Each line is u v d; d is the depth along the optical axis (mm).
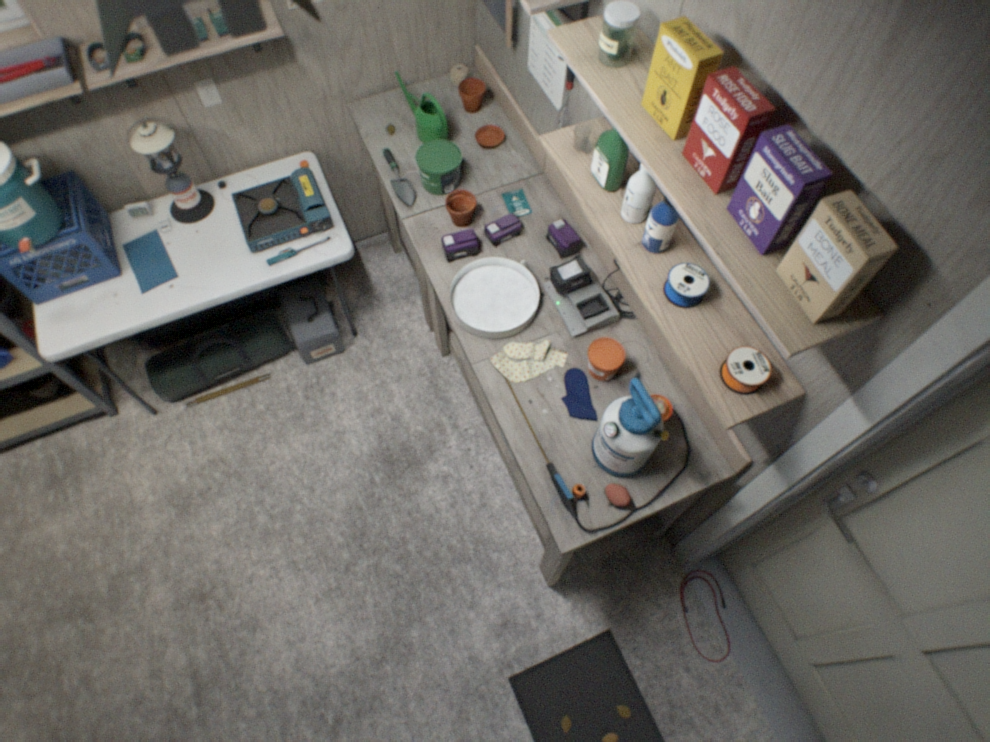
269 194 2564
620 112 1424
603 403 2016
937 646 1594
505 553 2683
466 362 2897
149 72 2019
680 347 1536
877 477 1590
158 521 2735
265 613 2566
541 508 1860
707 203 1302
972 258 977
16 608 2562
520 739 2364
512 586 2621
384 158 2498
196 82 2331
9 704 2397
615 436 1729
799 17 1115
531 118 2433
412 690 2440
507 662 2487
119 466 2849
